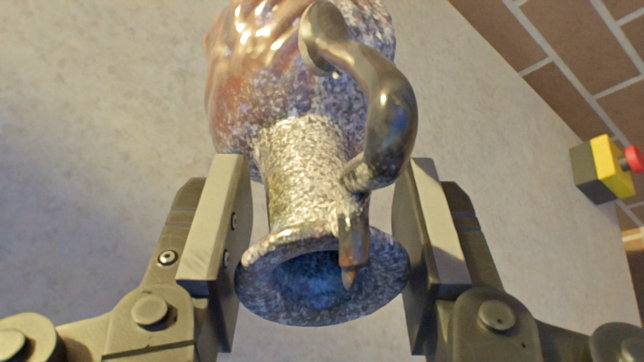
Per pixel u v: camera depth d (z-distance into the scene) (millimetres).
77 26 229
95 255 199
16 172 189
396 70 57
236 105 110
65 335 68
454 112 469
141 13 258
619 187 622
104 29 239
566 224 567
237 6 111
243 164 97
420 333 81
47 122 204
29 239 184
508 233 457
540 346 62
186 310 66
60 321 182
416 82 438
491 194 461
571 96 756
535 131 605
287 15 106
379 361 286
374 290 90
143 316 64
